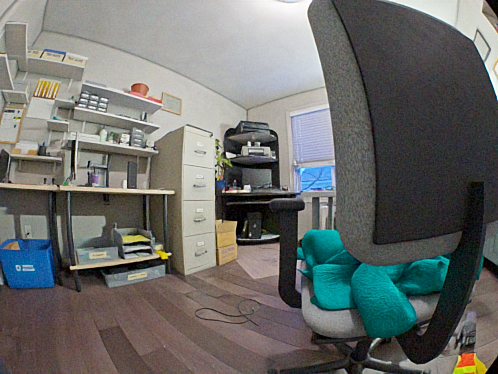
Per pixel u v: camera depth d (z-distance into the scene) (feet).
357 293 0.748
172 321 2.542
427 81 0.389
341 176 0.591
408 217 0.460
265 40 5.433
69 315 1.765
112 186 5.163
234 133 9.898
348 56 0.515
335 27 0.514
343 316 0.752
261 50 6.011
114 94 4.543
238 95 9.631
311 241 1.655
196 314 2.860
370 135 0.518
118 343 1.642
